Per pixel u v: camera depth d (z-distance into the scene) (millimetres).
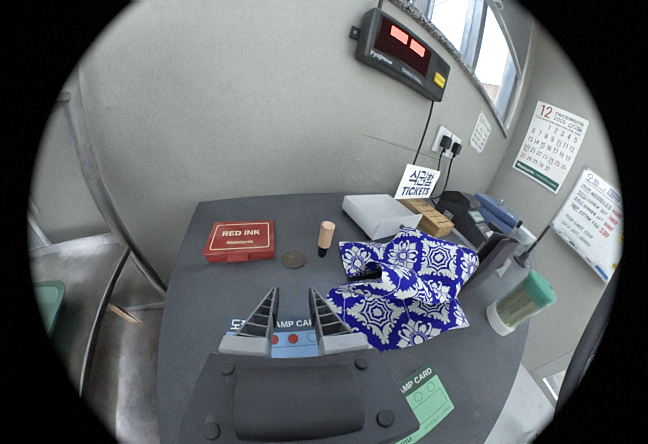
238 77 175
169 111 156
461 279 155
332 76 225
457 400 78
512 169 695
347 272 202
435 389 91
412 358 121
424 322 150
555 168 403
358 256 221
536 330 489
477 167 637
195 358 89
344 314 150
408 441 56
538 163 506
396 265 160
